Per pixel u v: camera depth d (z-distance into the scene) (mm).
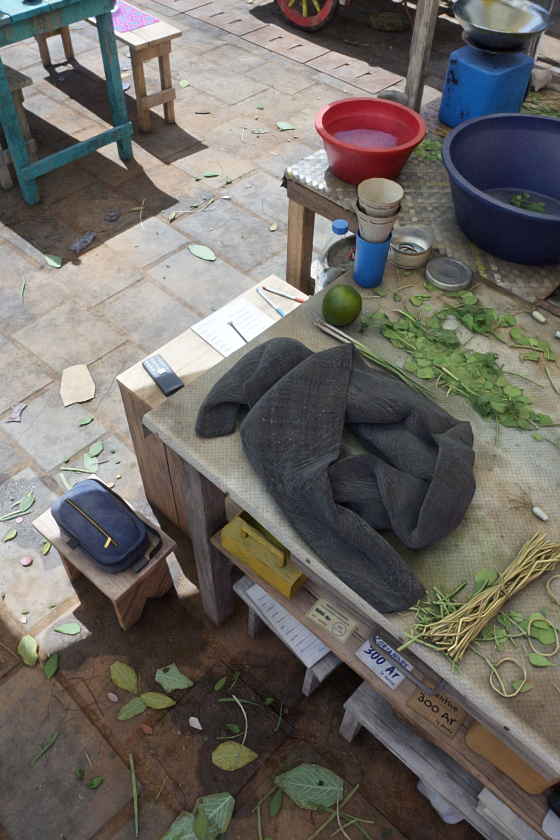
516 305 1268
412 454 953
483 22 1676
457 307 1258
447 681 840
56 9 2354
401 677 1150
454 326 1225
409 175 1541
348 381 1023
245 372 1059
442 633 843
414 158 1588
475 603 862
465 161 1440
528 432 1074
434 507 892
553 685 821
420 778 1403
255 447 989
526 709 802
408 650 940
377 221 1158
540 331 1223
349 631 1201
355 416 1004
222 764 1457
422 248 1364
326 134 1431
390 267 1328
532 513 978
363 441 1028
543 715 799
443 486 899
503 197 1493
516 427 1080
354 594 894
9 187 2820
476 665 835
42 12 2296
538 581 910
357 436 1041
